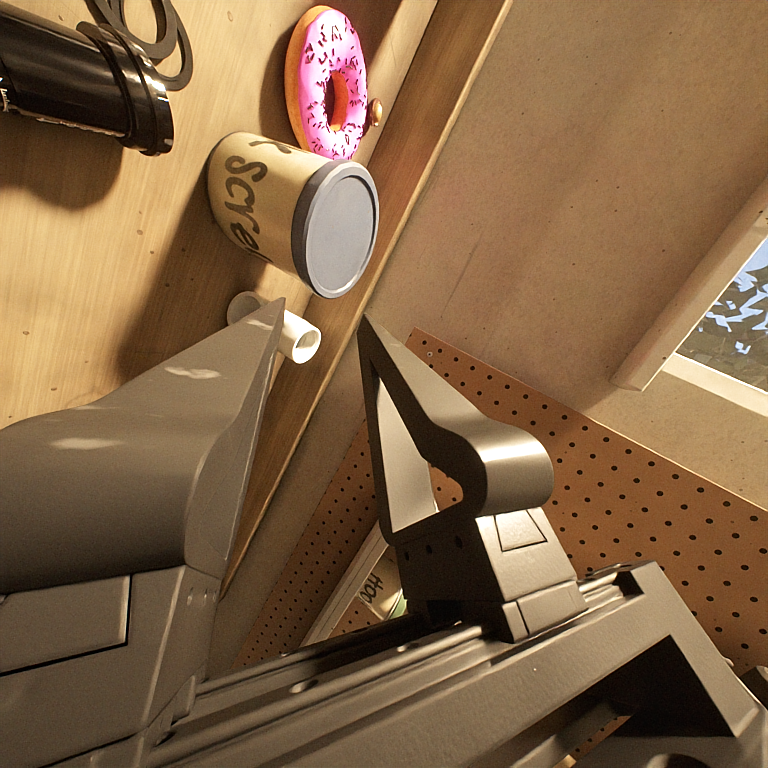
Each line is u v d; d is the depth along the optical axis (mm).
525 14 309
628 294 297
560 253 315
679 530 281
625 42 282
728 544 269
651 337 278
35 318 168
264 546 505
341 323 390
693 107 269
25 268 155
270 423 448
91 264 178
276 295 340
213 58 177
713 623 277
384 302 391
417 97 332
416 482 82
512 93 319
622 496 295
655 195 284
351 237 227
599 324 308
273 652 488
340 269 238
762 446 271
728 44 258
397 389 71
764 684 238
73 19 128
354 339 411
